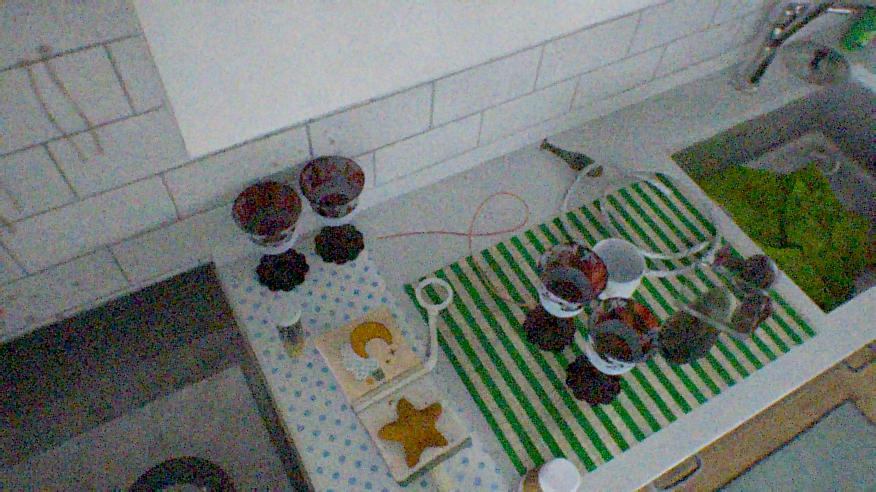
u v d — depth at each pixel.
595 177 1.178
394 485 0.850
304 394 0.914
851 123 1.470
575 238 1.085
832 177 1.485
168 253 0.954
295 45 0.393
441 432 0.875
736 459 1.787
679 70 1.291
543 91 1.119
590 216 1.124
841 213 1.319
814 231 1.317
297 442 0.878
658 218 1.130
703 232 1.118
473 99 1.040
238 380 0.960
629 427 0.914
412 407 0.877
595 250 1.020
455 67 0.479
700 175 1.420
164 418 0.922
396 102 0.955
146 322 1.042
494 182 1.159
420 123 1.019
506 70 1.027
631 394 0.942
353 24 0.403
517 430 0.902
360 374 0.914
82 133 0.735
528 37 0.495
